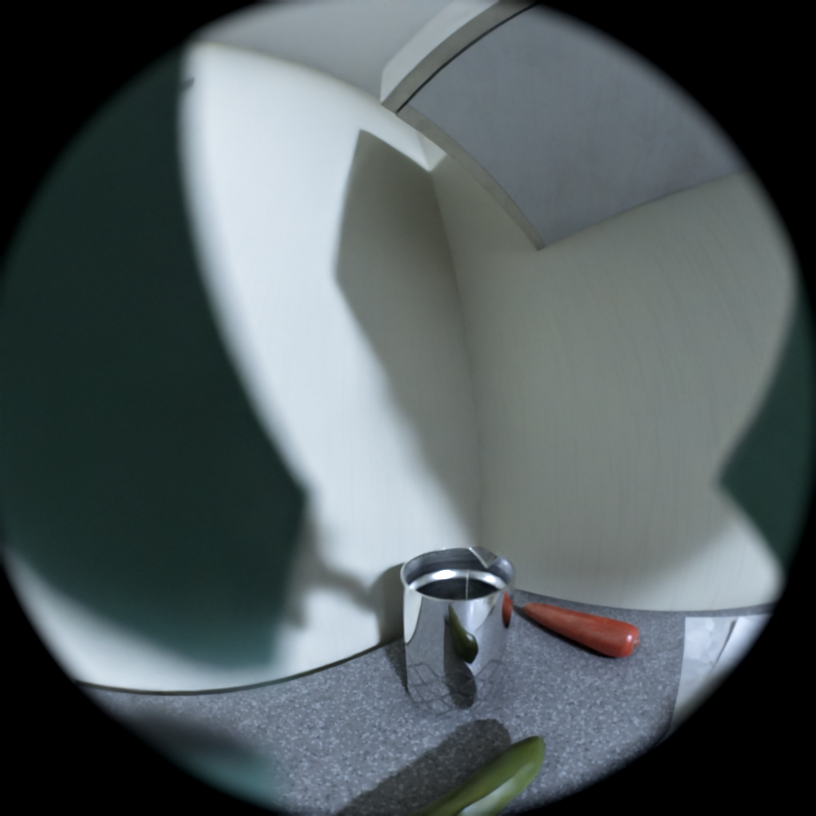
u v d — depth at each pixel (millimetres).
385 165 406
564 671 108
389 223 361
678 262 140
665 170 89
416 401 320
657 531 157
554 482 282
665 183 106
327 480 226
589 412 254
